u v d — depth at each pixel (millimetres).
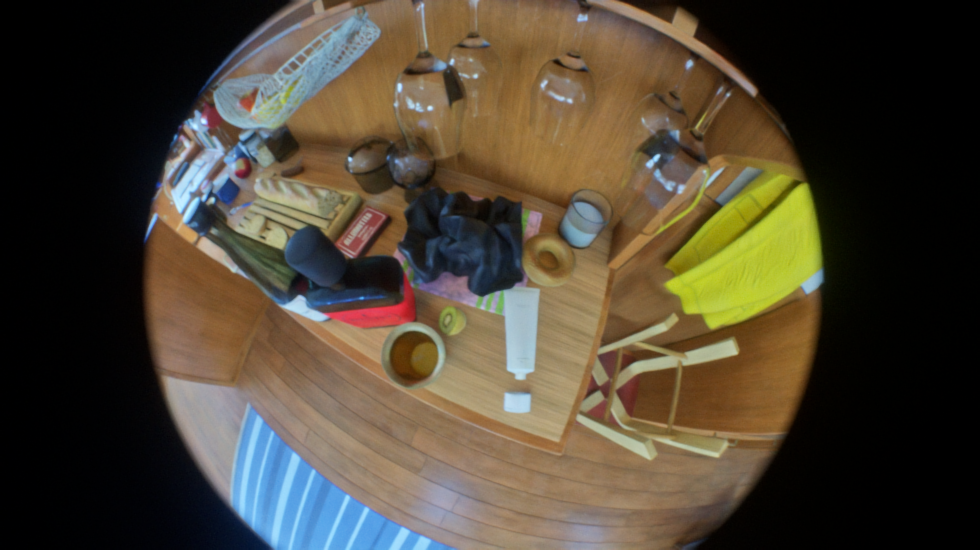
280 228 390
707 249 338
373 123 443
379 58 282
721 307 327
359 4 67
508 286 363
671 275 510
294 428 976
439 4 179
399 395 1107
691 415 540
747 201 219
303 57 277
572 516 843
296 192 387
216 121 314
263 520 608
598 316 387
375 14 196
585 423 564
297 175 524
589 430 1044
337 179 508
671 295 577
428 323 378
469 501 896
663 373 802
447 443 1021
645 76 183
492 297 392
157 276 389
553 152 364
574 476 945
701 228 318
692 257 395
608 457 977
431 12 192
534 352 335
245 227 395
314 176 517
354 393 1094
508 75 267
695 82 147
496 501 898
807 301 212
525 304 366
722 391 455
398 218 457
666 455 943
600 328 379
